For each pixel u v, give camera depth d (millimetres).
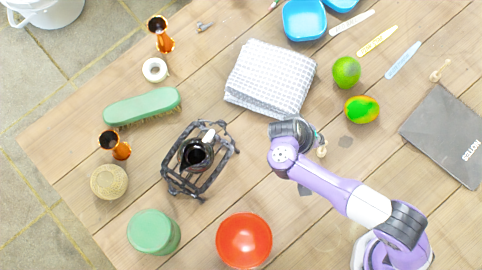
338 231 1252
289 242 1247
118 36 2244
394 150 1294
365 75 1340
